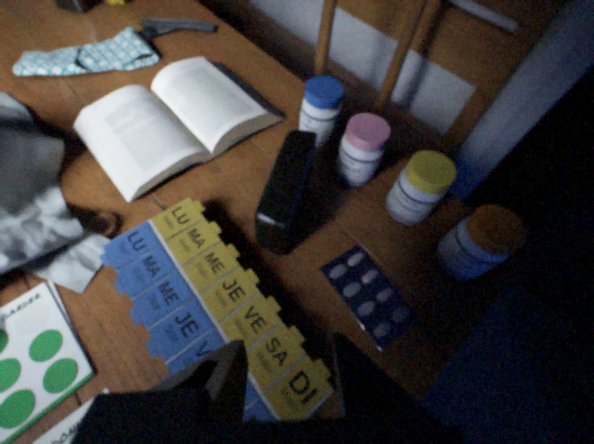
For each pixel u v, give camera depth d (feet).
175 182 1.107
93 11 1.692
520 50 1.956
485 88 2.213
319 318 0.878
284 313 0.881
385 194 1.123
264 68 1.491
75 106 1.290
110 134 1.124
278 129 1.274
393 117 2.778
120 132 1.124
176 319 0.776
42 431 0.714
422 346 0.851
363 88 2.980
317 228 1.034
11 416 0.716
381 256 0.990
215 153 1.156
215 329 0.775
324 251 0.990
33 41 1.519
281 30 3.464
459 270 0.917
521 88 2.163
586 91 4.902
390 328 0.870
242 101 1.212
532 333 3.312
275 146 1.223
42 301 0.858
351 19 2.959
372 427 0.221
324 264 0.967
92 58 1.432
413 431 0.216
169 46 1.551
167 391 0.261
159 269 0.843
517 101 2.225
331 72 3.102
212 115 1.153
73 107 1.286
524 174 4.520
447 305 0.916
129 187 1.034
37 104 1.285
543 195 3.699
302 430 0.224
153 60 1.471
